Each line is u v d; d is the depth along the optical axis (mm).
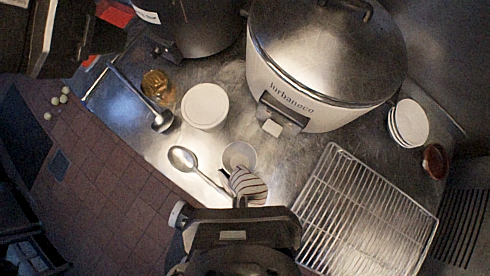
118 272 1212
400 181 521
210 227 162
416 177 523
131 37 623
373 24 307
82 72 596
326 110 348
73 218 1288
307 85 308
